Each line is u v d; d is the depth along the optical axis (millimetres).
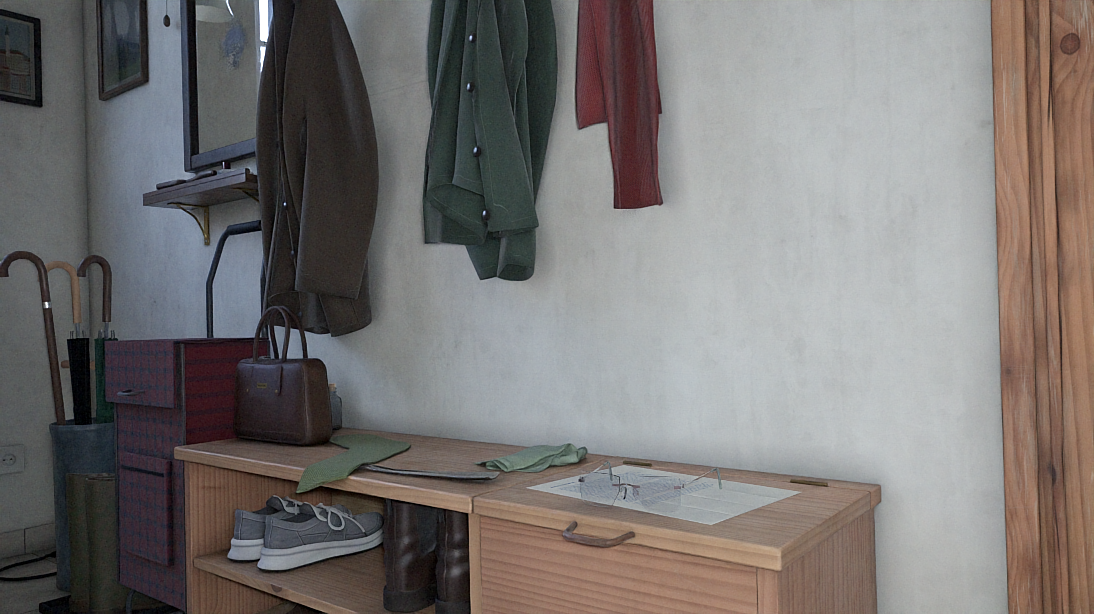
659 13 1248
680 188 1227
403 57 1627
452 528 1151
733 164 1171
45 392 2496
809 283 1102
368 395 1708
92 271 2583
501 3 1329
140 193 2366
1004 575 957
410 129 1615
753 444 1156
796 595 822
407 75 1619
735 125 1169
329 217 1575
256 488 1627
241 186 1827
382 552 1519
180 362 1593
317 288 1559
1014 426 923
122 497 1729
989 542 967
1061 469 898
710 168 1195
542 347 1403
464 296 1523
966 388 980
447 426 1556
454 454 1355
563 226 1371
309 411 1482
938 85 997
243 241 2014
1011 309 923
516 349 1441
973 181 973
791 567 813
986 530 968
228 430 1661
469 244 1392
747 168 1158
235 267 2039
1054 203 900
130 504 1705
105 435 2093
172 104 2238
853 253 1064
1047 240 904
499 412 1469
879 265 1043
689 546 828
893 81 1030
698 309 1210
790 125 1117
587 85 1192
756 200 1149
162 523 1615
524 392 1430
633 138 1270
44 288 2068
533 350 1416
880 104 1041
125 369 1702
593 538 861
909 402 1022
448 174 1298
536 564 978
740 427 1168
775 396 1134
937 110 998
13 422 2426
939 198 997
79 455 2067
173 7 2228
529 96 1386
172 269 2248
